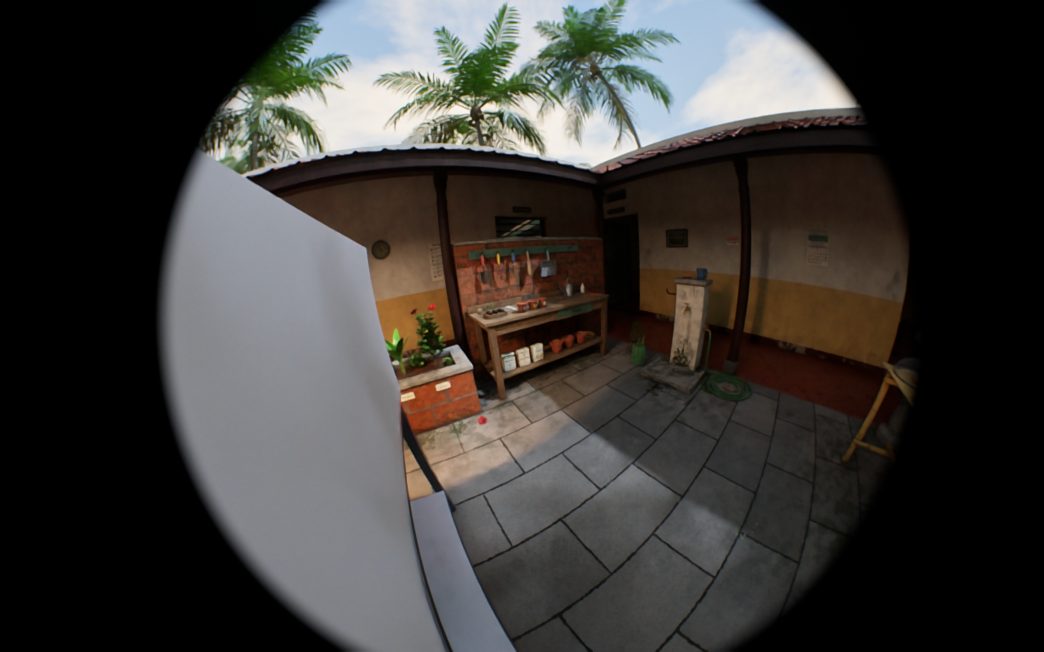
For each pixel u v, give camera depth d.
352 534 0.122
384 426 0.413
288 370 0.136
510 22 3.725
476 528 0.860
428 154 1.371
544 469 1.261
